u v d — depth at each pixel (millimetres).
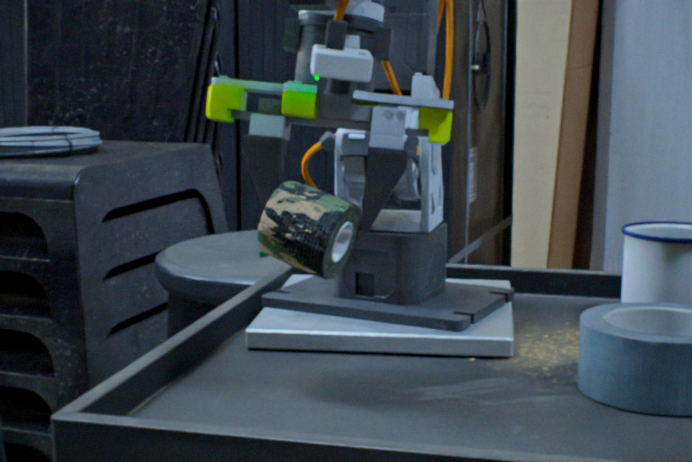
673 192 2772
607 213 2833
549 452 660
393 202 916
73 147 1595
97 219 1482
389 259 907
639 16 2758
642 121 2781
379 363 840
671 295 919
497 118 2907
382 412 730
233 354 863
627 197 2812
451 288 971
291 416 723
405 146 881
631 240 940
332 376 808
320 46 707
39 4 1904
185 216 1724
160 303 1658
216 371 819
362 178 900
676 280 916
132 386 731
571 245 2841
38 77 1897
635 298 940
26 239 1484
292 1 687
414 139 881
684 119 2746
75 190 1440
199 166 1756
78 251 1438
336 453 608
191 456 630
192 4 1805
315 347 866
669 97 2753
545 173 4119
